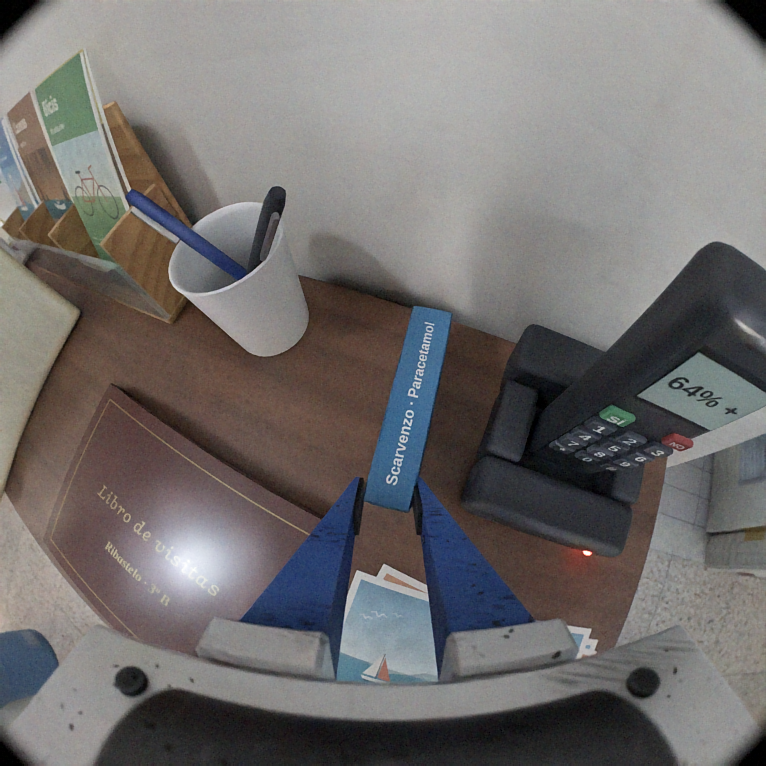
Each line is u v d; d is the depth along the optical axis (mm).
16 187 212
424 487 148
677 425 90
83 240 226
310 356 233
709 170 76
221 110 144
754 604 639
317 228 221
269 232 133
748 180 66
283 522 177
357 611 171
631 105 75
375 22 84
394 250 213
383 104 120
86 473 195
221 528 178
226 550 173
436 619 82
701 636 658
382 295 268
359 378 225
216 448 215
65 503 187
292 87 122
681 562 779
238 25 91
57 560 171
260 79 120
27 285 209
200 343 246
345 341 235
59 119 126
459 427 208
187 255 179
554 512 154
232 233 195
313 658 54
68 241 211
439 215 171
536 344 169
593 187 115
